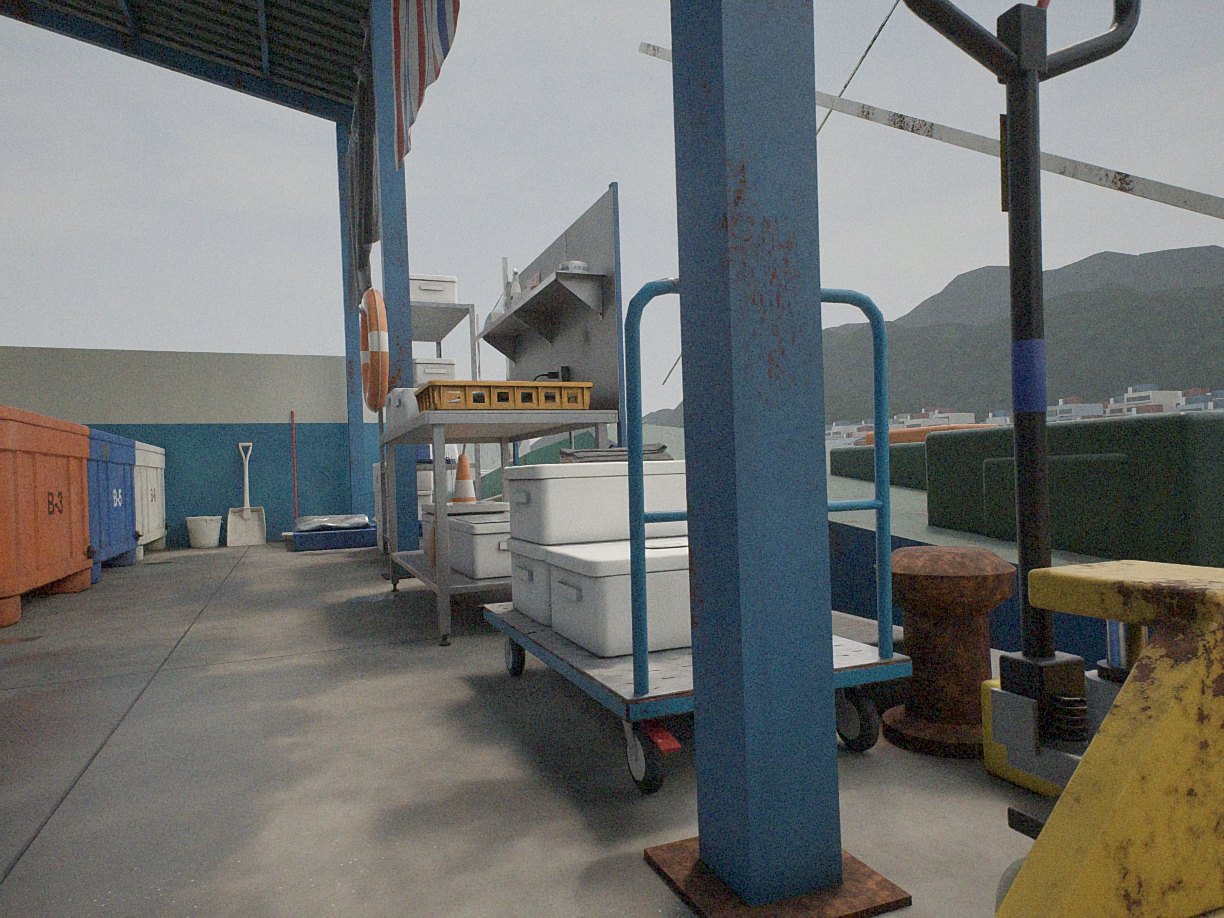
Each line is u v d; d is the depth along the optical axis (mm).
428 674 2285
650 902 1041
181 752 1705
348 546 6761
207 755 1678
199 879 1155
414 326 5601
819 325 1049
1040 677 850
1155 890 620
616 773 1483
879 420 1501
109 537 5177
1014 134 879
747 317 1007
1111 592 730
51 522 3970
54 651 2850
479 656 2489
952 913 999
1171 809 628
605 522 1971
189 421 7694
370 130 5431
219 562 5926
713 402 1045
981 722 1553
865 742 1523
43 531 3815
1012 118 881
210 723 1902
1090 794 623
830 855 1045
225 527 7800
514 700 1987
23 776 1610
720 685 1054
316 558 5951
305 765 1592
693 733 1692
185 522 7672
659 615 1617
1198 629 656
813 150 1048
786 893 1019
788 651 1025
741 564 999
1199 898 638
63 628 3322
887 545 1505
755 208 1013
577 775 1481
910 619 1613
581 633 1667
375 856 1197
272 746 1716
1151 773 620
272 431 7969
